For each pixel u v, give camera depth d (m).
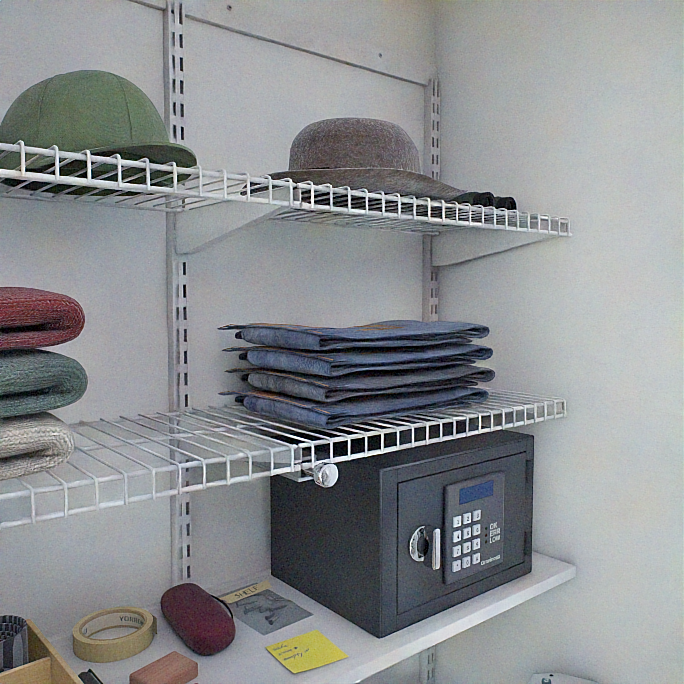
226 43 0.997
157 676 0.731
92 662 0.792
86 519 0.898
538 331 1.125
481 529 0.951
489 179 1.192
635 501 1.004
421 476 0.914
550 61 1.087
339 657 0.801
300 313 1.108
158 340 0.951
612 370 1.024
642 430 0.991
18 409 0.563
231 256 1.020
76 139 0.656
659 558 0.978
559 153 1.080
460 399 0.941
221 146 1.000
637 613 1.008
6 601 0.839
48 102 0.657
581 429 1.069
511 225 1.159
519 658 1.182
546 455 1.122
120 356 0.917
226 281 1.016
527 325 1.141
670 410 0.957
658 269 0.963
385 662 0.811
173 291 0.941
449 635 0.885
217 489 1.024
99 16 0.877
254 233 1.044
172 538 0.974
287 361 0.829
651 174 0.965
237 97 1.013
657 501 0.977
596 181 1.032
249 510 1.063
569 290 1.076
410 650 0.838
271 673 0.769
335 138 0.839
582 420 1.067
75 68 0.861
